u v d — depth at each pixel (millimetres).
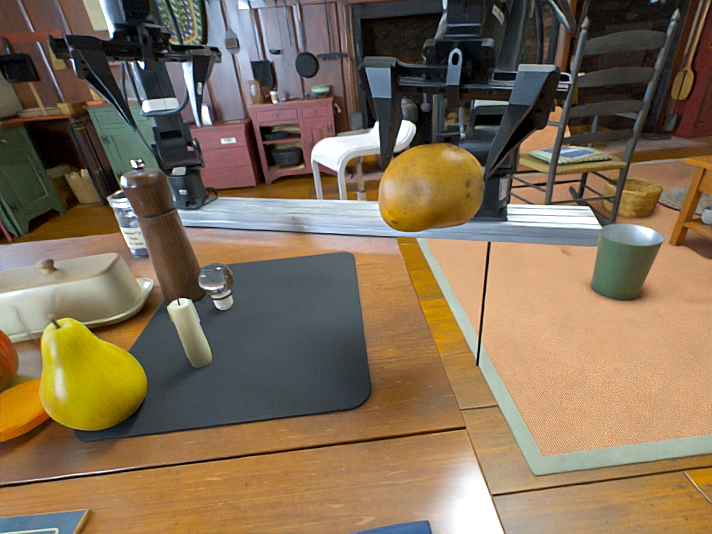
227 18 3422
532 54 4005
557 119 3860
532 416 1169
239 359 383
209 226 727
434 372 349
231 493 263
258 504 255
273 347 395
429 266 2067
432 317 1661
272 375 359
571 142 1958
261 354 387
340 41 3589
